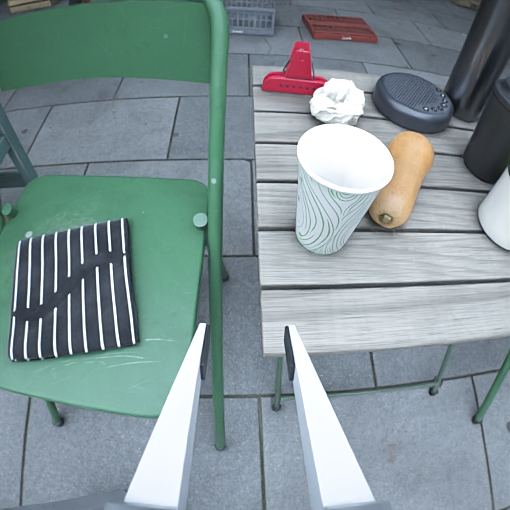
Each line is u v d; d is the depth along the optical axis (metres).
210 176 0.487
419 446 0.786
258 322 0.946
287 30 1.883
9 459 0.682
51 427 0.745
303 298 0.332
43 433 0.734
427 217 0.396
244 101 1.453
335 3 2.228
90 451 0.729
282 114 0.475
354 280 0.345
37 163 1.206
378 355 0.915
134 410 0.394
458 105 0.496
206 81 0.471
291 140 0.447
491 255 0.374
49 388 0.395
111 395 0.401
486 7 0.370
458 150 0.470
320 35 1.823
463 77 0.461
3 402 0.757
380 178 0.298
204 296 0.975
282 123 0.464
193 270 0.502
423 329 0.321
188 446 0.116
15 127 1.319
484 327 0.325
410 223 0.389
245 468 0.746
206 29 0.403
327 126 0.298
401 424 0.817
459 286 0.349
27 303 0.442
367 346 0.310
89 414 0.777
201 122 1.362
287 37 1.828
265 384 0.859
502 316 0.333
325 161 0.330
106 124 1.335
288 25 1.925
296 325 0.317
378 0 2.387
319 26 1.932
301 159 0.271
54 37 0.408
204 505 0.692
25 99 1.432
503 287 0.352
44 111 1.379
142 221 0.541
